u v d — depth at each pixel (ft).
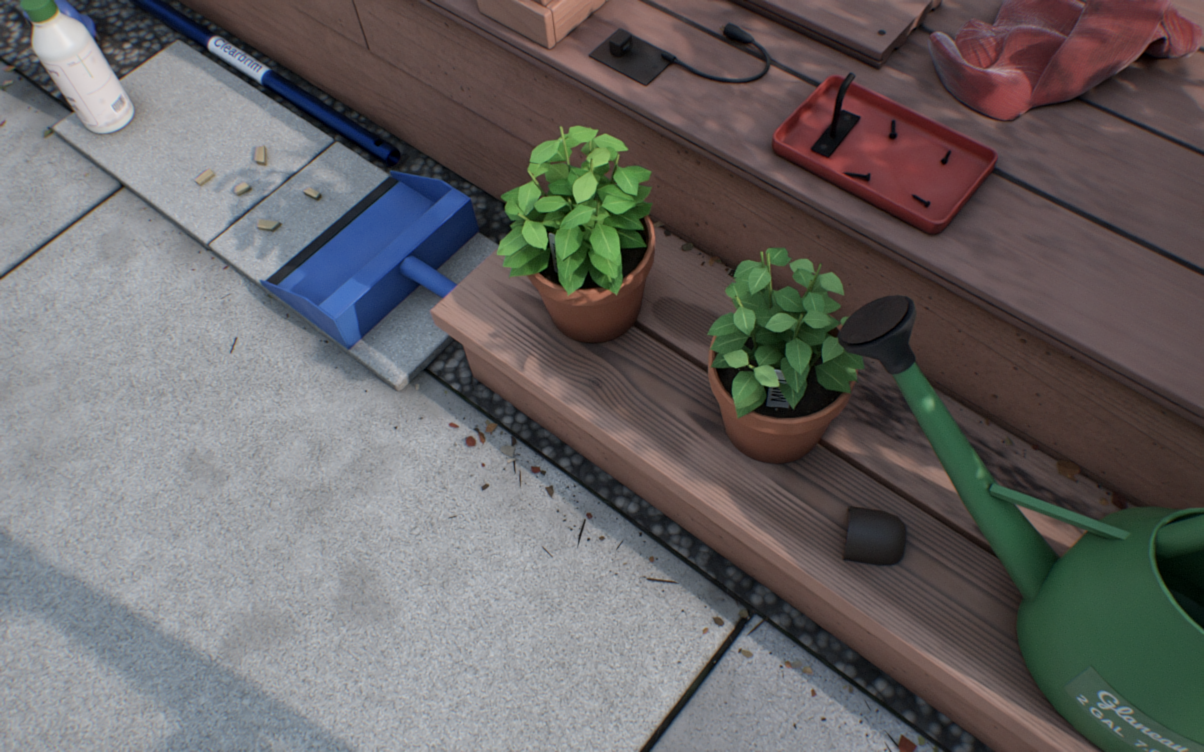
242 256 5.098
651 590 4.137
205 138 5.550
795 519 3.571
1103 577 2.763
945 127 3.458
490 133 4.775
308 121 5.680
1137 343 3.054
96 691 4.054
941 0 3.870
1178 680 2.625
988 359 3.514
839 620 3.827
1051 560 3.129
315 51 5.414
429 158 5.478
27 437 4.694
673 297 4.101
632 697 3.919
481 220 5.229
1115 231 3.284
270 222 5.175
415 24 4.481
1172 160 3.417
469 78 4.502
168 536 4.390
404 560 4.268
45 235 5.339
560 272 3.523
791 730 3.821
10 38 6.206
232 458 4.573
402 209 5.182
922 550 3.485
